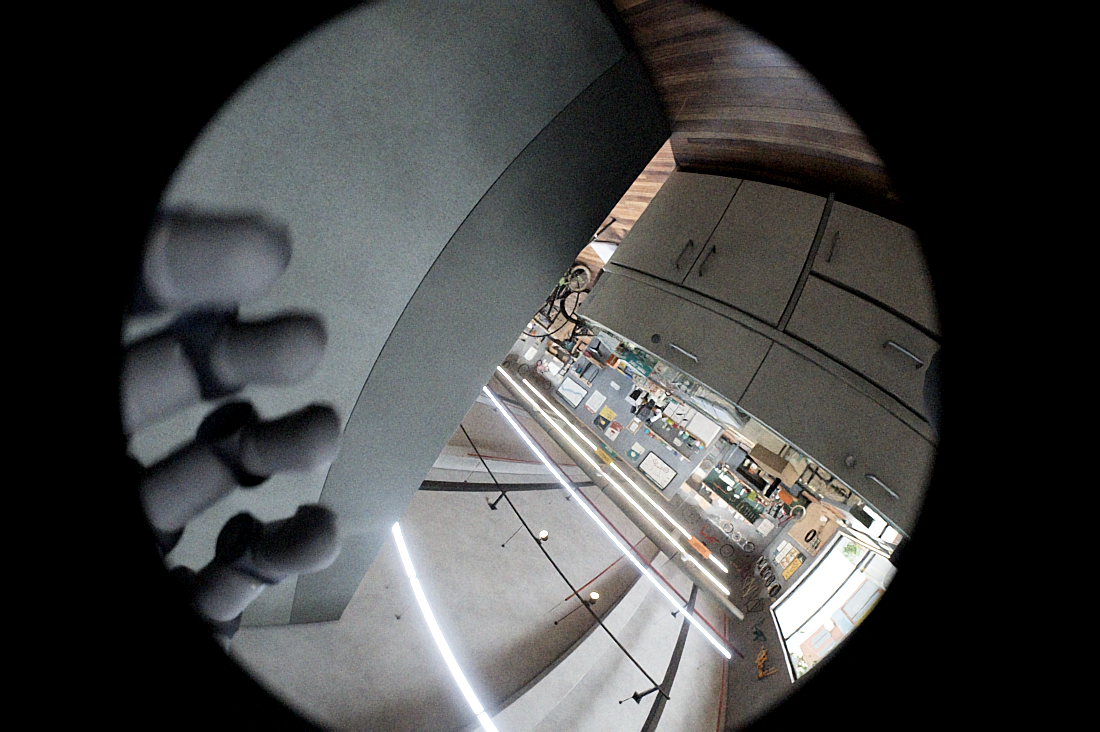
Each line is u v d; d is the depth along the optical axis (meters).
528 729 1.039
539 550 3.867
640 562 5.135
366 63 0.290
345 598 1.245
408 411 0.872
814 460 0.454
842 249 0.466
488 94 0.471
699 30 0.335
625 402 6.709
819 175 0.496
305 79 0.244
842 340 0.448
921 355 0.272
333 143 0.368
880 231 0.369
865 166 0.322
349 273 0.553
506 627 2.239
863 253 0.415
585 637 2.331
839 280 0.470
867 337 0.396
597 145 0.713
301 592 0.974
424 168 0.516
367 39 0.252
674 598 4.301
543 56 0.451
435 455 1.057
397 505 1.078
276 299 0.467
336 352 0.629
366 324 0.646
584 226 0.880
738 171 0.775
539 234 0.803
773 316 0.599
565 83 0.531
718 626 3.820
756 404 0.596
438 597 2.177
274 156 0.307
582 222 0.865
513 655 1.927
